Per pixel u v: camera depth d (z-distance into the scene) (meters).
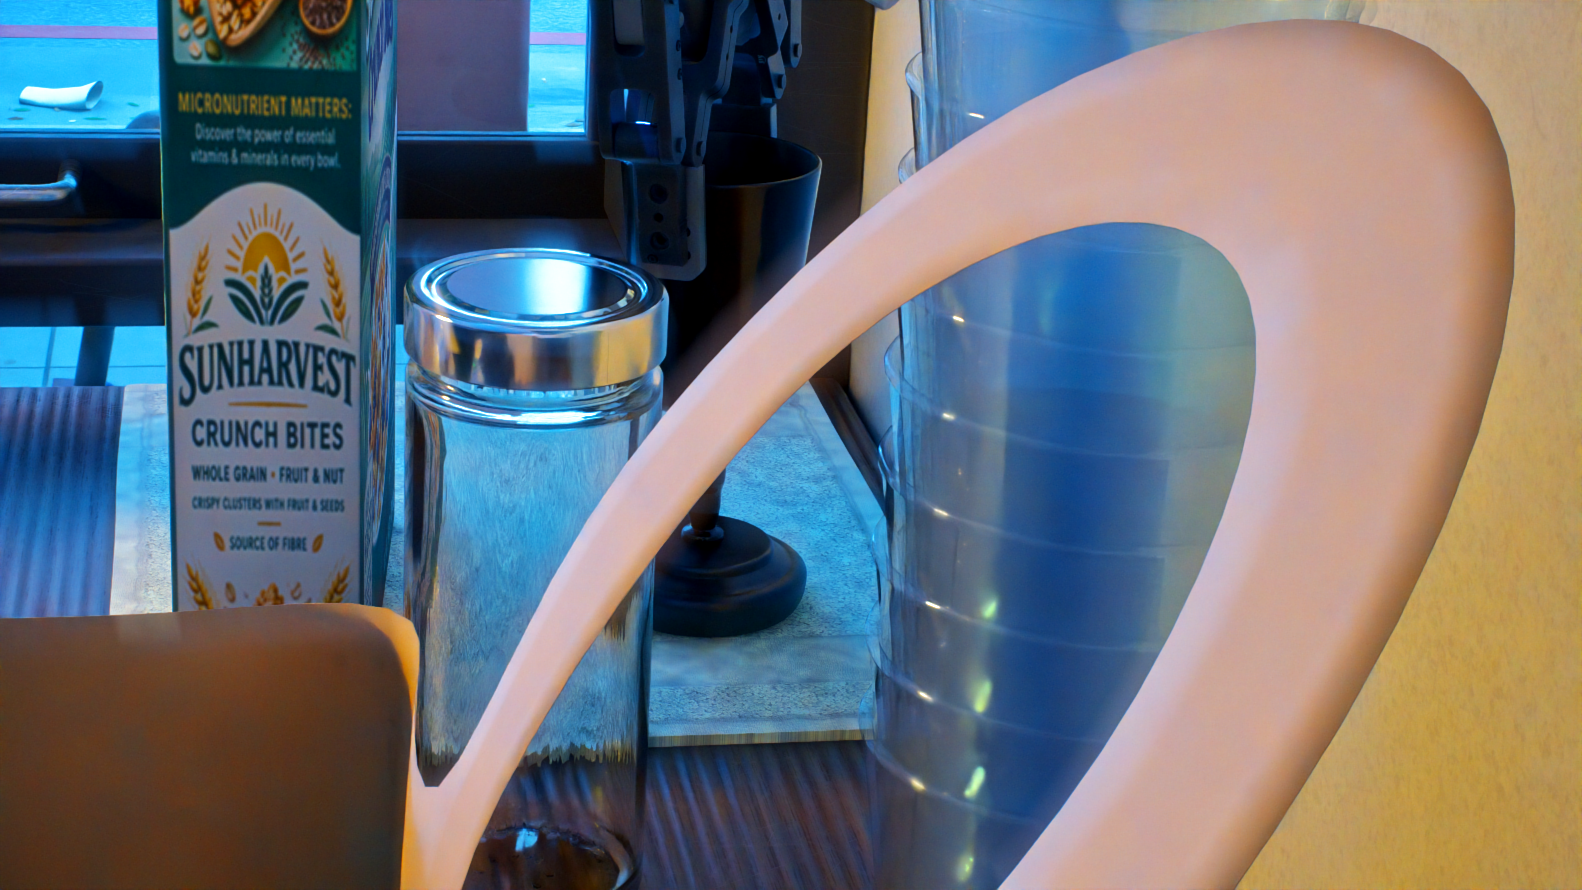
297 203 0.792
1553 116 0.575
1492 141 0.218
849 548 1.043
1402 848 0.656
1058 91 0.288
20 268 1.158
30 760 0.370
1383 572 0.190
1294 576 0.198
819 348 0.291
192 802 0.377
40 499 1.054
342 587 0.836
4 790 0.371
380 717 0.376
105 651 0.366
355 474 0.823
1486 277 0.206
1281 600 0.198
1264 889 0.744
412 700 0.367
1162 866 0.189
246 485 0.822
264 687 0.374
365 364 0.833
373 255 0.862
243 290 0.801
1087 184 0.269
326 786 0.381
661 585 0.963
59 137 1.219
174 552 0.828
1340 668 0.187
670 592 0.960
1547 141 0.578
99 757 0.372
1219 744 0.192
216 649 0.370
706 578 0.964
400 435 1.124
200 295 0.800
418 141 1.247
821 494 1.091
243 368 0.809
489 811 0.305
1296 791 0.182
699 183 0.899
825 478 1.106
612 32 0.858
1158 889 0.188
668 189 0.894
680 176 0.894
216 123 0.782
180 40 0.773
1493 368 0.197
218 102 0.780
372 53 0.832
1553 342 0.577
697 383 0.313
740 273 0.921
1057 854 0.200
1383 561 0.191
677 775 0.881
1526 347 0.589
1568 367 0.571
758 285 0.925
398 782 0.377
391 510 1.019
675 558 0.970
